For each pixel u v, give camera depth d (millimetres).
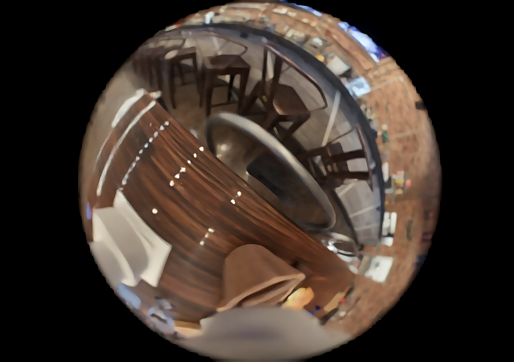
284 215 225
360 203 1325
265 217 207
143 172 119
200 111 975
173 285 105
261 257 130
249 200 198
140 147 115
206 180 172
